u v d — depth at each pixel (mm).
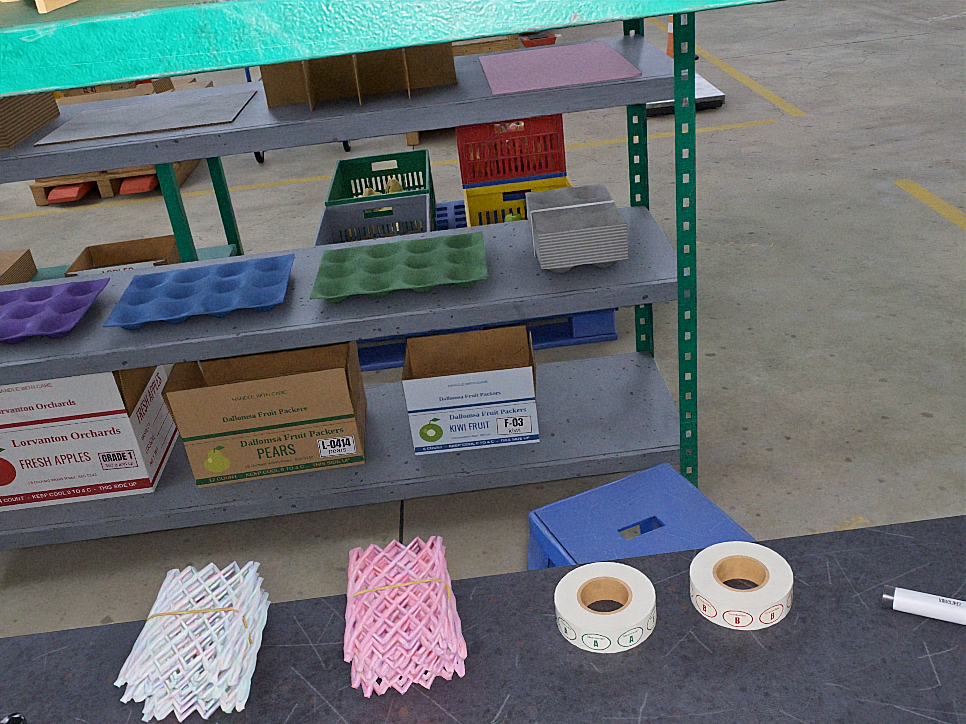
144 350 1956
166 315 2060
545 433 2274
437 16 353
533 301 1961
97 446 2167
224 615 723
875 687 660
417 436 2227
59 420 2129
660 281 1968
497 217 3451
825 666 681
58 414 2121
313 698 707
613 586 757
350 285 2070
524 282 2039
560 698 682
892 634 701
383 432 2360
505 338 2341
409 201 3338
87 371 1970
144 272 2355
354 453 2227
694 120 1803
